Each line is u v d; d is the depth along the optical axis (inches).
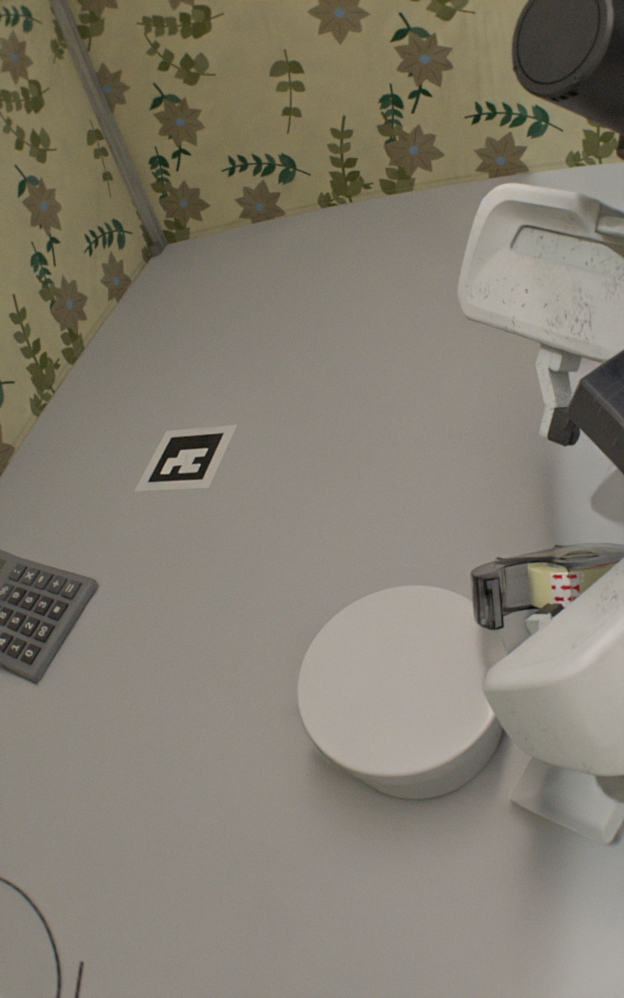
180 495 25.12
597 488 20.02
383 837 14.33
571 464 21.01
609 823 12.86
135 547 23.73
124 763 17.40
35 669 20.14
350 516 22.03
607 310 11.80
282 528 22.46
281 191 41.36
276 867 14.35
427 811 14.54
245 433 26.77
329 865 14.12
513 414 23.39
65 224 35.48
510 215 12.95
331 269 35.06
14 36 29.95
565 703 8.45
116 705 18.93
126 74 36.71
